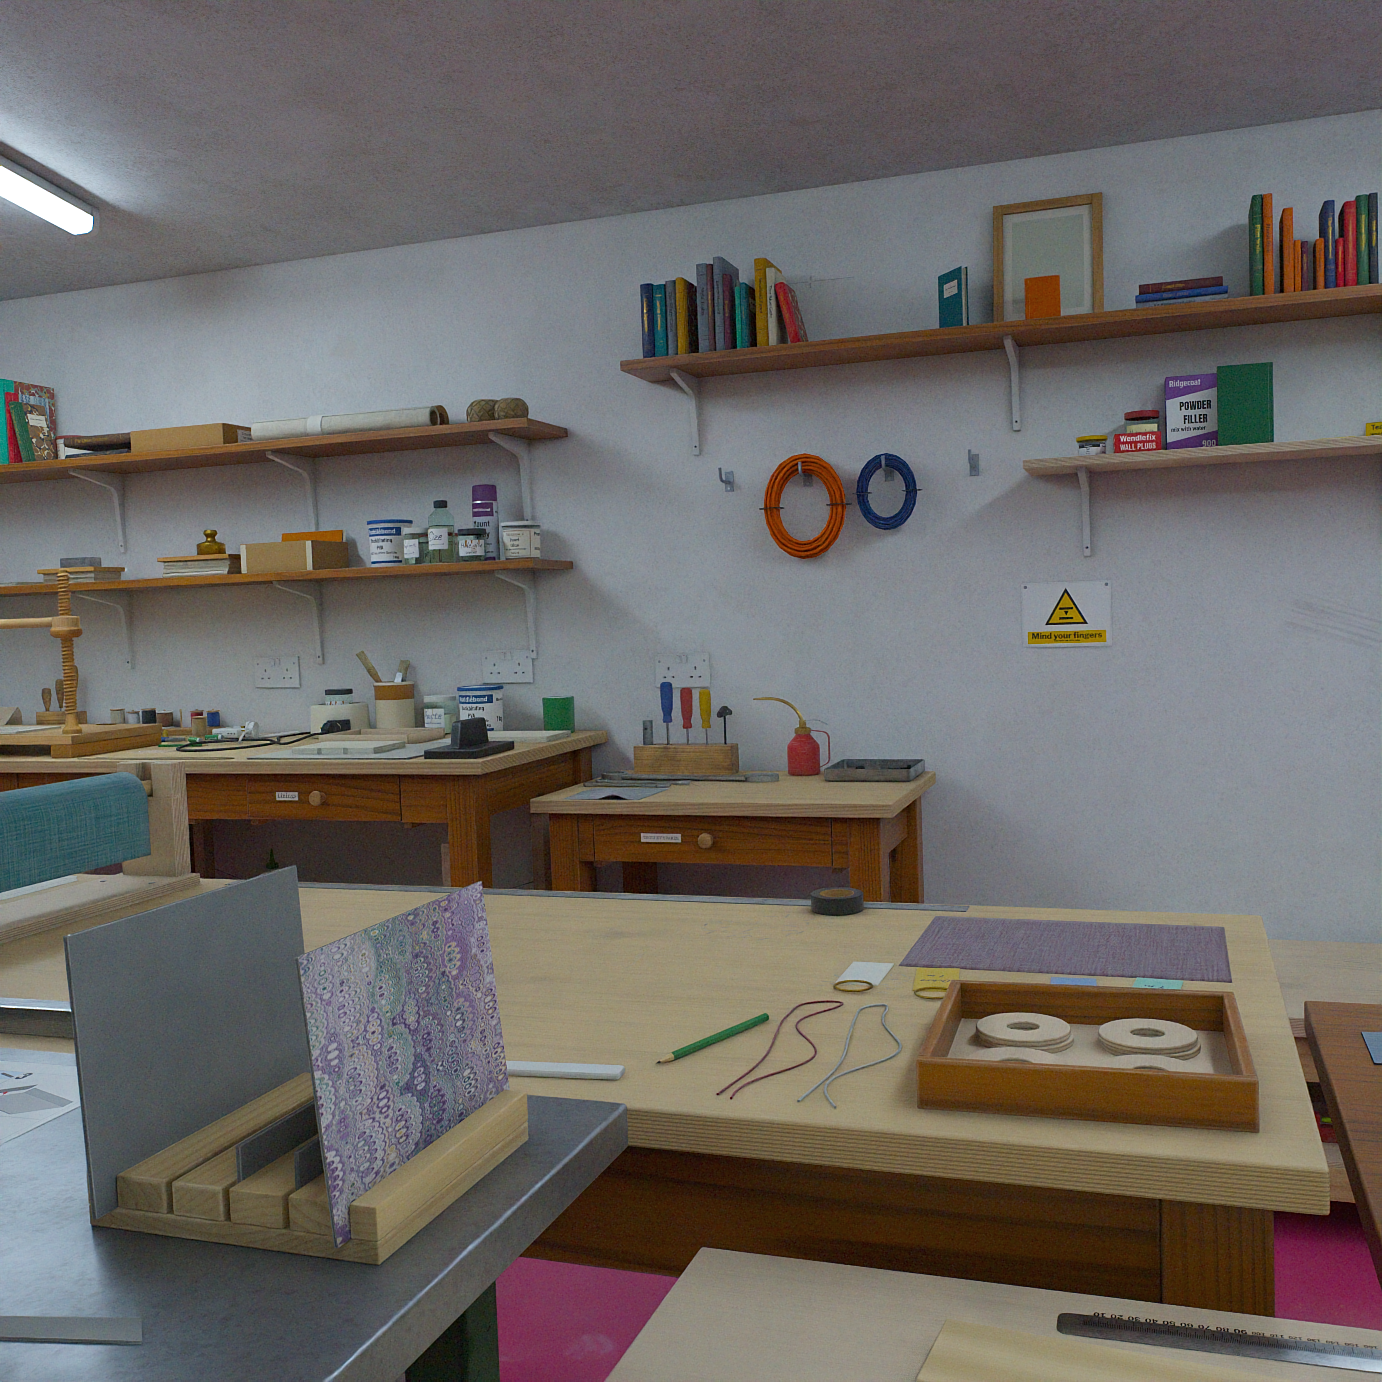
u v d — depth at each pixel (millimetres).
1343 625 3007
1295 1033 2500
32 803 1672
